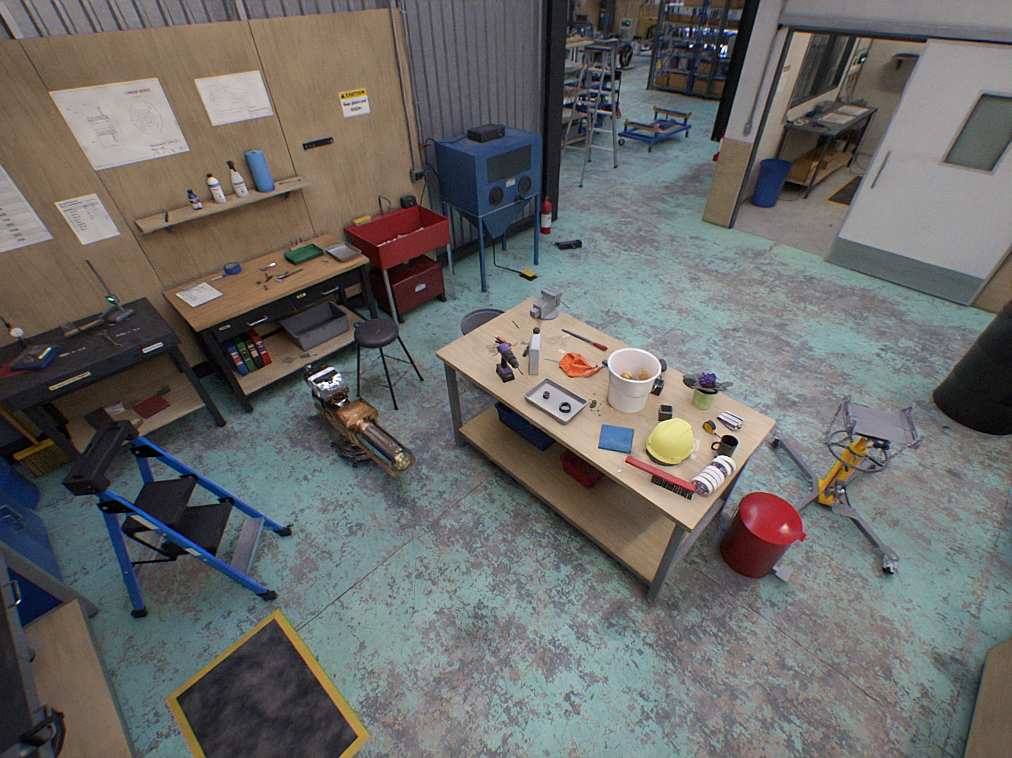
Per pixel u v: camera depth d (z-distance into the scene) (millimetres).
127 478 3391
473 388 4076
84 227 3082
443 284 4943
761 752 2229
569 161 8399
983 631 2621
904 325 4740
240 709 2352
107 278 3294
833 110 7444
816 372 4219
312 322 4374
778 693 2405
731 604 2732
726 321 4798
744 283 5339
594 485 3099
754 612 2699
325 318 4451
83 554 2966
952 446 3591
